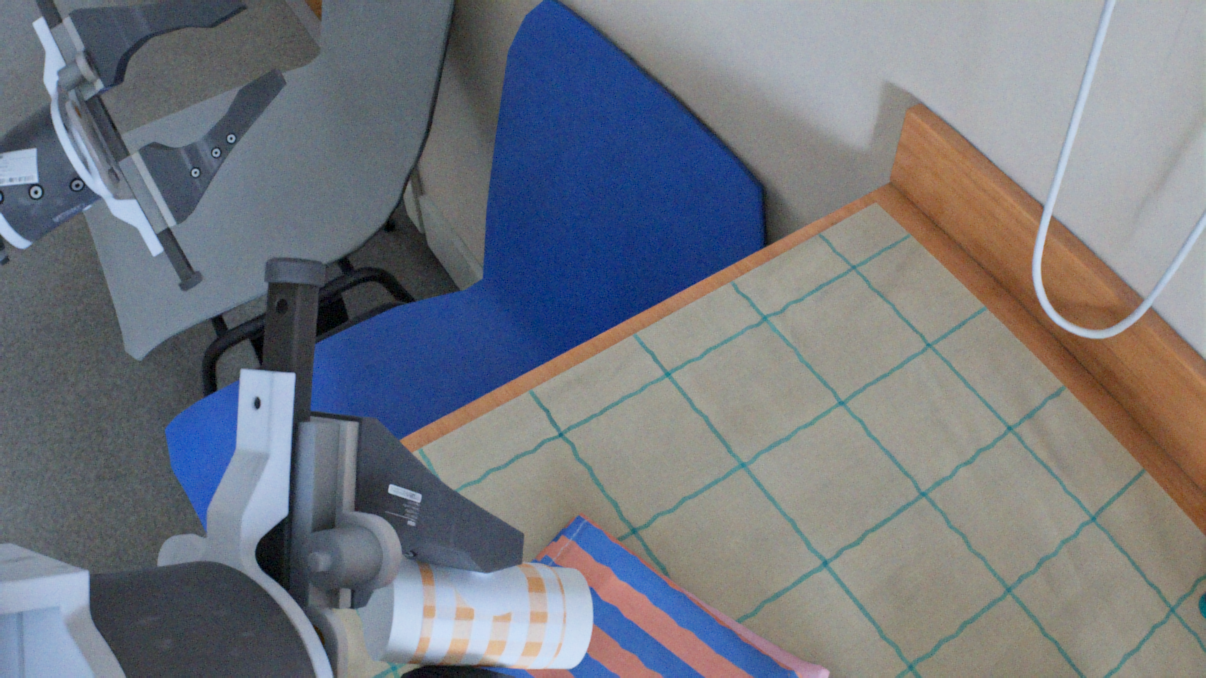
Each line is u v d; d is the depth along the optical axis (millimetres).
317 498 210
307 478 209
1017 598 468
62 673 146
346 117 1361
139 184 467
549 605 290
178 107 2081
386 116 1288
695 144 824
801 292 582
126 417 1611
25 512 1500
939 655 453
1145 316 495
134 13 443
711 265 842
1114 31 443
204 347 1695
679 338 564
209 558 199
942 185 591
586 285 1008
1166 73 427
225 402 1089
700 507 503
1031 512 495
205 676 162
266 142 1358
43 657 148
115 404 1626
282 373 206
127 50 447
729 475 514
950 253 600
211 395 1093
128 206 472
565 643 292
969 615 464
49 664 148
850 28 621
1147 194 472
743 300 579
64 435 1589
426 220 1746
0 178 432
